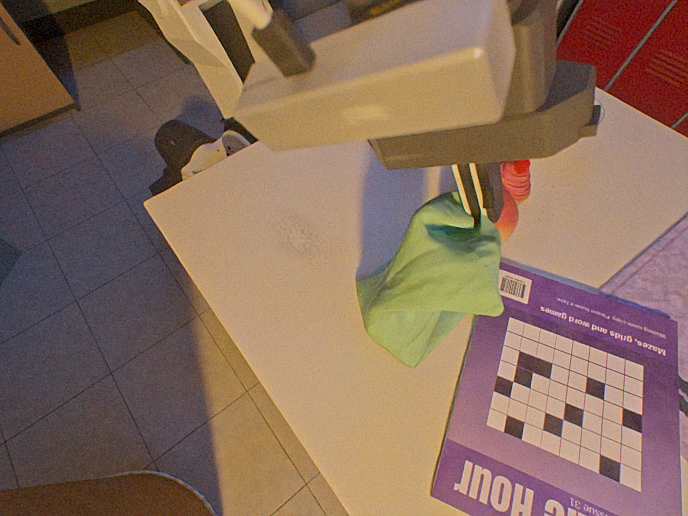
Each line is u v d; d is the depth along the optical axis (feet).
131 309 3.988
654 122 1.893
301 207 1.640
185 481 3.207
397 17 0.328
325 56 0.370
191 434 3.405
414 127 0.362
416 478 1.147
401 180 1.713
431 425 1.219
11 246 4.190
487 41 0.271
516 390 1.244
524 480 1.124
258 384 3.617
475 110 0.317
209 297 1.437
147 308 3.993
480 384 1.256
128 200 4.687
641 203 1.650
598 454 1.154
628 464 1.141
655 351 1.298
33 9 5.925
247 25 2.147
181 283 4.134
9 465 3.296
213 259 1.516
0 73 4.584
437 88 0.306
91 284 4.130
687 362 1.305
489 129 0.594
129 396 3.563
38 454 3.334
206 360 3.728
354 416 1.233
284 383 1.284
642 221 1.604
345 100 0.354
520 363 1.286
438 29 0.293
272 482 3.223
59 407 3.518
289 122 0.417
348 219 1.609
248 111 0.423
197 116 5.418
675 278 1.459
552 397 1.232
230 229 1.586
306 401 1.255
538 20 0.482
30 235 4.439
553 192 1.680
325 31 6.436
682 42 4.354
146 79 5.823
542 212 1.627
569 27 5.145
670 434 1.178
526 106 0.550
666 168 1.746
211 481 3.227
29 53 4.615
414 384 1.281
